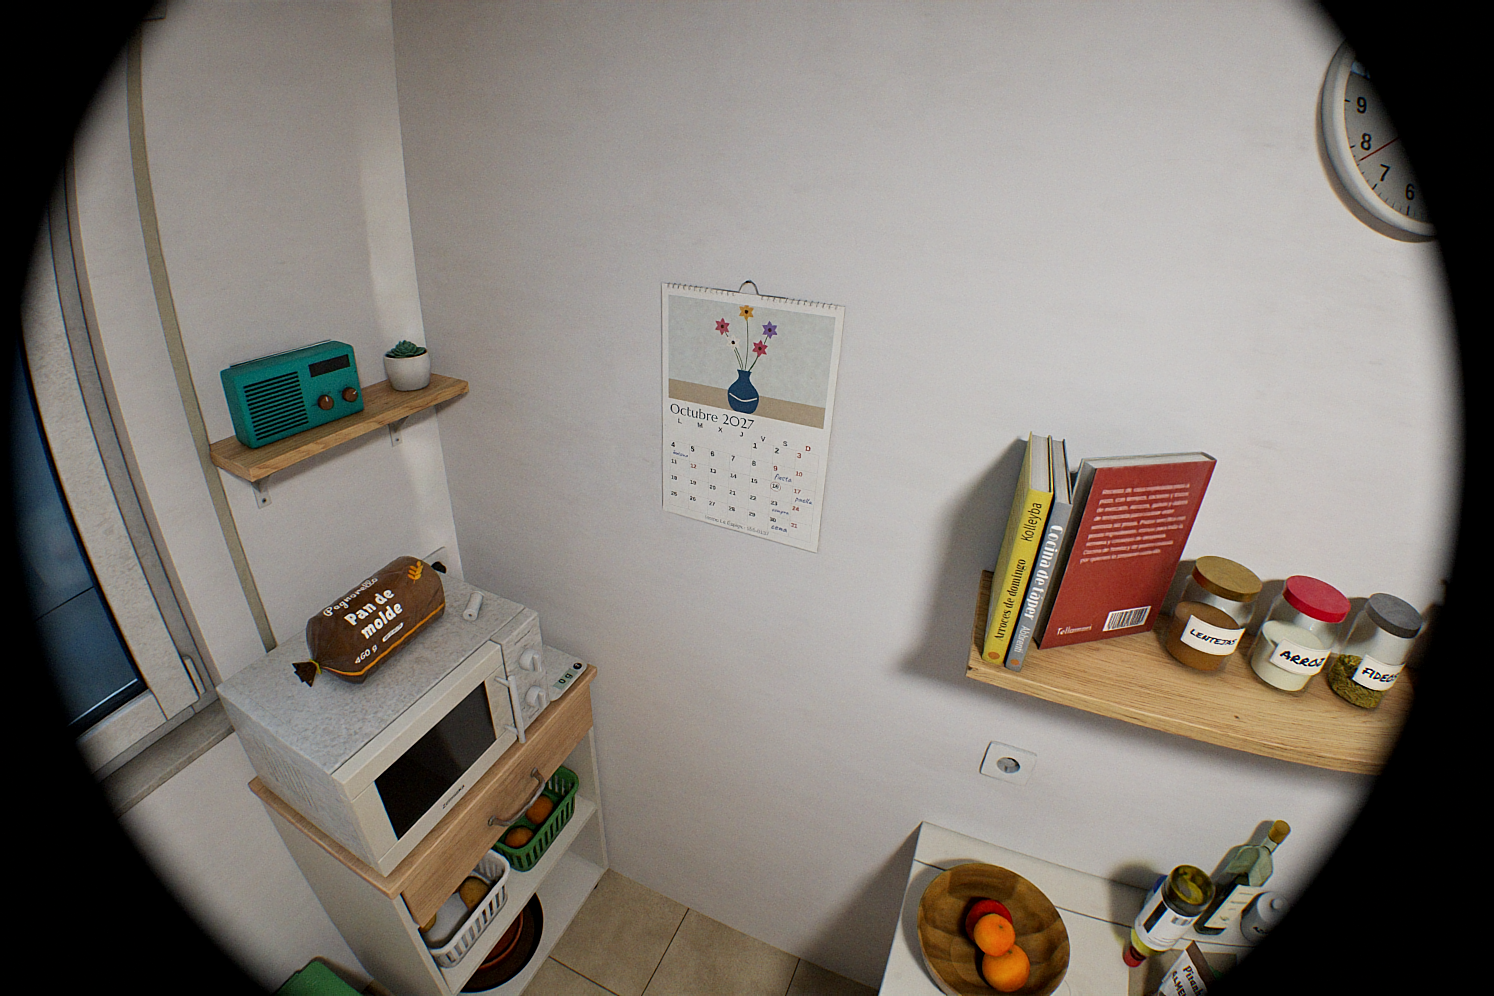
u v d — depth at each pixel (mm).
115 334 756
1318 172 611
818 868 1384
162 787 888
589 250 1040
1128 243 726
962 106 748
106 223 710
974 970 925
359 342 1138
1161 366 758
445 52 1015
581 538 1297
